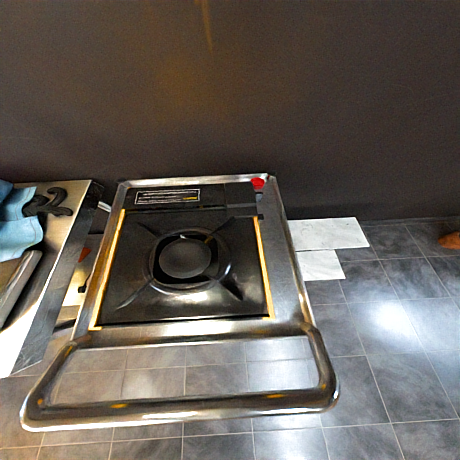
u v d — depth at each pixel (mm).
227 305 237
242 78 253
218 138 366
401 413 778
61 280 373
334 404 189
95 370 868
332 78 260
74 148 372
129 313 234
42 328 329
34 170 440
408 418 770
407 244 1168
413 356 876
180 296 243
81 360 889
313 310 984
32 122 306
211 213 308
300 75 254
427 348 891
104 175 478
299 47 221
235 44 215
